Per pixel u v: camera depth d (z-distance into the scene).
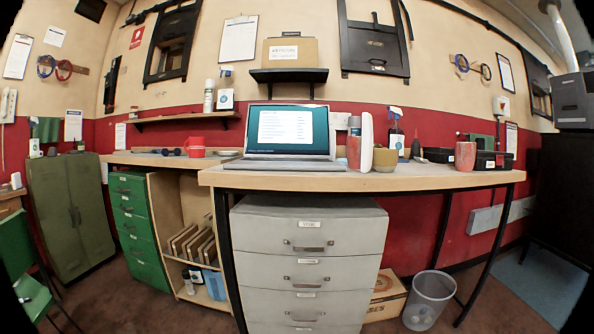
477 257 0.986
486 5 0.810
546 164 0.605
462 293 0.763
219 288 0.858
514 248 0.938
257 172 0.474
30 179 0.306
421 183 0.434
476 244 0.983
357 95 0.958
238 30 0.947
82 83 0.832
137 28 0.979
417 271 1.017
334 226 0.483
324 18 0.930
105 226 0.936
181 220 1.024
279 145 0.727
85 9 0.604
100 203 0.922
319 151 0.726
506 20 0.796
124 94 1.022
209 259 0.788
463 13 0.853
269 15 0.942
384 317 0.762
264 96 0.981
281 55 0.821
